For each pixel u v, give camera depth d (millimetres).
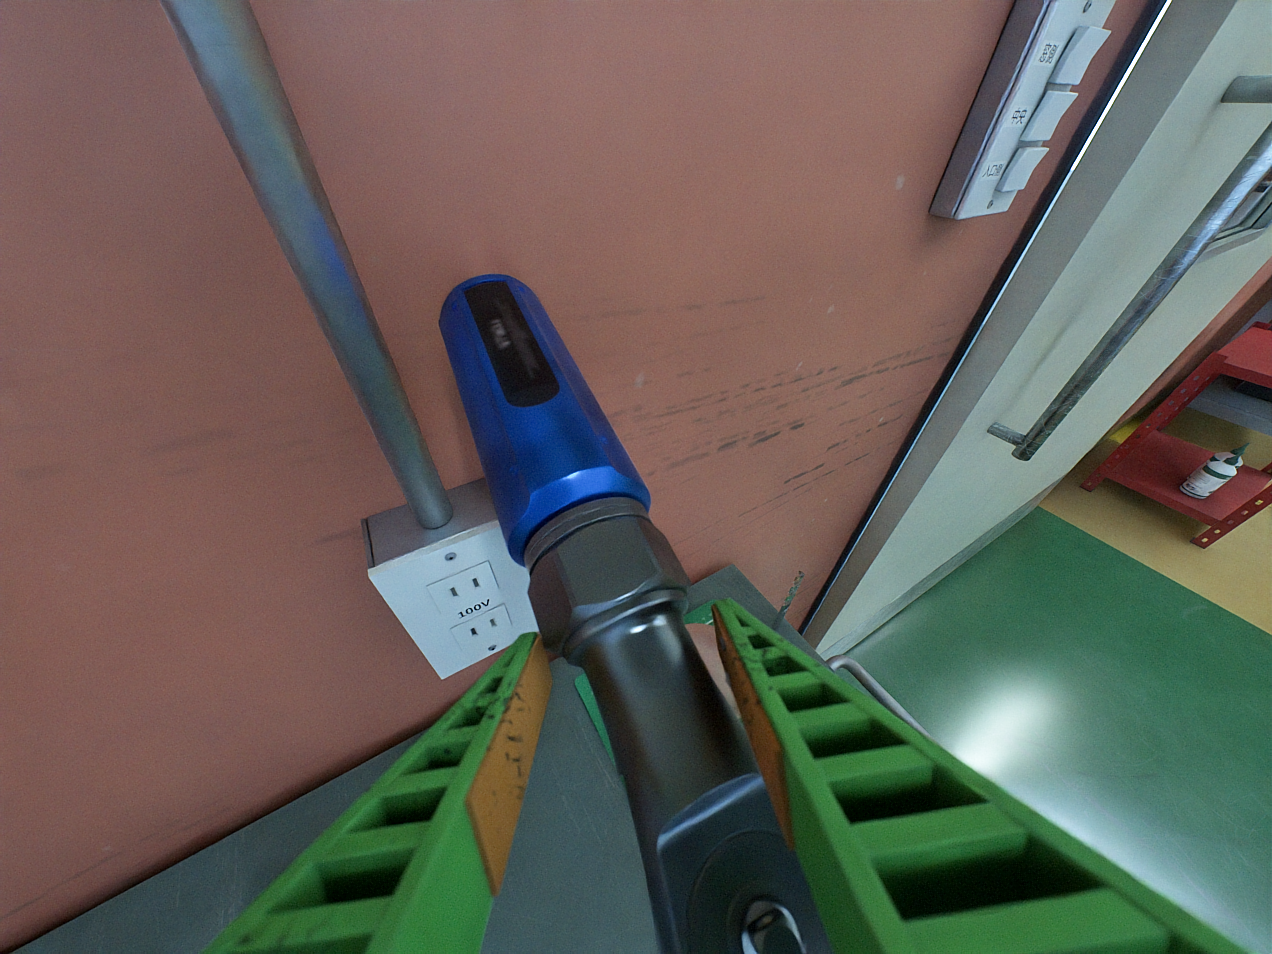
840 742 57
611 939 276
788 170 244
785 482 483
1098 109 370
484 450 120
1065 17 250
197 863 302
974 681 1185
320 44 130
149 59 116
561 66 164
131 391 154
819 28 205
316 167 145
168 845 306
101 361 146
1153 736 1083
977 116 286
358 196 155
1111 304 557
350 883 50
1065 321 499
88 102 115
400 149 154
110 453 161
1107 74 347
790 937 60
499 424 116
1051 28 250
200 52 104
